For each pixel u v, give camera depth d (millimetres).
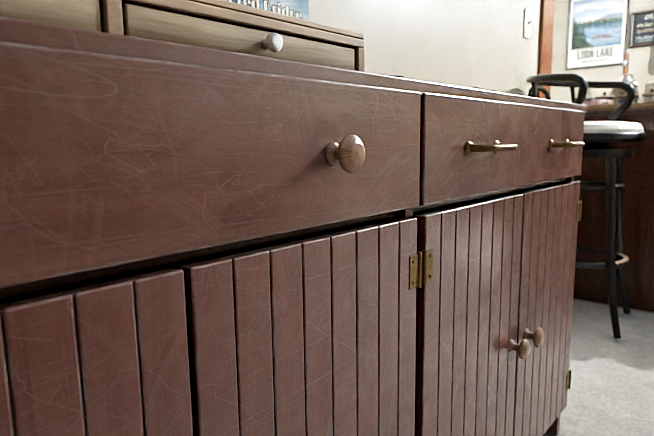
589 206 2319
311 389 535
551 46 2342
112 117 352
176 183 394
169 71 381
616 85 2105
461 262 768
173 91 385
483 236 818
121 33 391
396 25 1451
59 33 326
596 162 2278
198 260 993
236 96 429
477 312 826
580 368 1679
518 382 997
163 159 384
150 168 377
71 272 341
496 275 871
